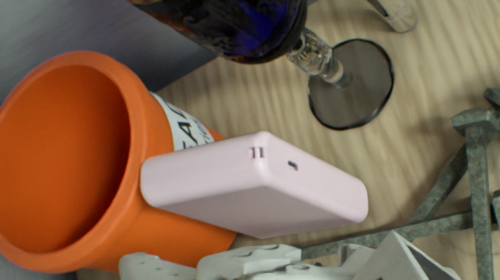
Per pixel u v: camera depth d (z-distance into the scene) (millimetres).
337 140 440
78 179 465
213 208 371
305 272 202
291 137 454
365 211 415
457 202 401
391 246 186
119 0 453
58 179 453
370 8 448
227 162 339
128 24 474
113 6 456
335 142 440
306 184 362
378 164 426
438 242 401
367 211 417
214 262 218
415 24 432
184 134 410
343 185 396
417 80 425
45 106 428
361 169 430
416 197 412
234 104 478
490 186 395
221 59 489
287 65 466
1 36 455
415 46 430
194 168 346
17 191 428
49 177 447
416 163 416
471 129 376
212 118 483
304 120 453
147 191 357
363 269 193
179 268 251
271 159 338
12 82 496
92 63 393
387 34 439
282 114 460
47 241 424
